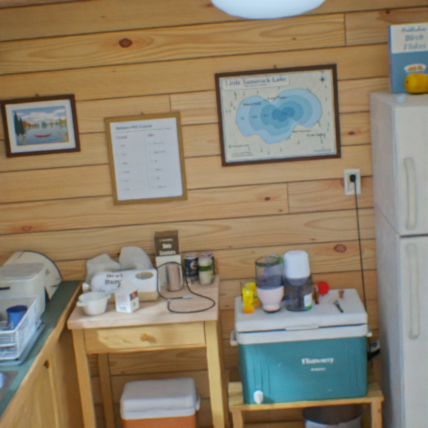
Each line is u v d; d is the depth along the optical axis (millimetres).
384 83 3932
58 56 3956
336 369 3775
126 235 4131
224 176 4052
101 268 3956
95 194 4092
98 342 3676
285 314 3781
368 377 4003
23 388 2967
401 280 3394
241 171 4044
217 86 3944
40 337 3436
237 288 4170
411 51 3690
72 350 3978
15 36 3942
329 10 3870
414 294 3339
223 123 3990
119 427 4352
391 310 3681
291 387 3802
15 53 3959
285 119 3976
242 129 3993
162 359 4263
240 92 3956
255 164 4017
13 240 4156
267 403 3827
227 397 4298
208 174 4053
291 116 3972
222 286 4170
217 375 3695
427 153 3275
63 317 3664
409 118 3249
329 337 3737
